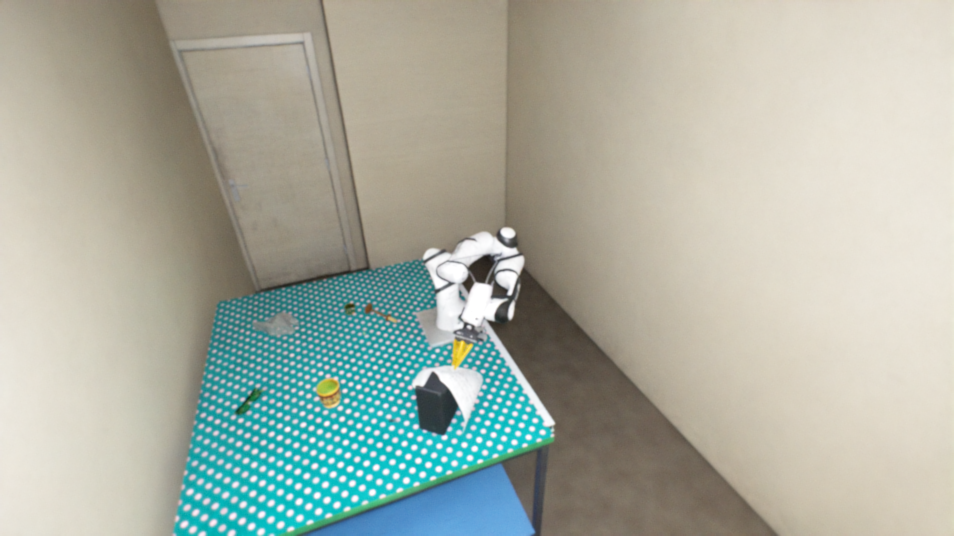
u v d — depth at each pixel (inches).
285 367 79.82
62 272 50.30
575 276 136.75
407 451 64.14
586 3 104.71
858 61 57.47
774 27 66.27
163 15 118.46
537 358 129.65
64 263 51.06
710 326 90.41
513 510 82.71
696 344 95.14
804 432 75.90
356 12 126.00
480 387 70.93
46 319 45.77
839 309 66.25
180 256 91.24
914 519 62.87
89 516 45.43
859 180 60.23
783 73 66.48
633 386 119.22
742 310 82.34
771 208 72.80
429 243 171.41
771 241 74.04
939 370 56.48
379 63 134.50
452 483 87.72
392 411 70.44
